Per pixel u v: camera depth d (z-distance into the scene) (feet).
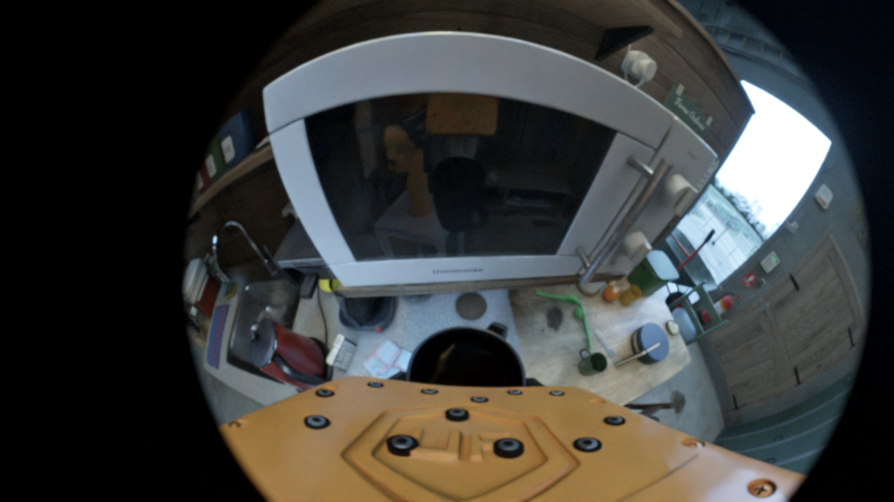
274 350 0.538
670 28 0.315
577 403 0.169
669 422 4.062
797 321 2.196
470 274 0.806
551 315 2.651
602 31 0.693
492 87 0.294
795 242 2.305
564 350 2.391
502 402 0.166
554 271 0.937
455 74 0.251
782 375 2.316
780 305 2.926
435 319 1.746
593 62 0.944
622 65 0.940
